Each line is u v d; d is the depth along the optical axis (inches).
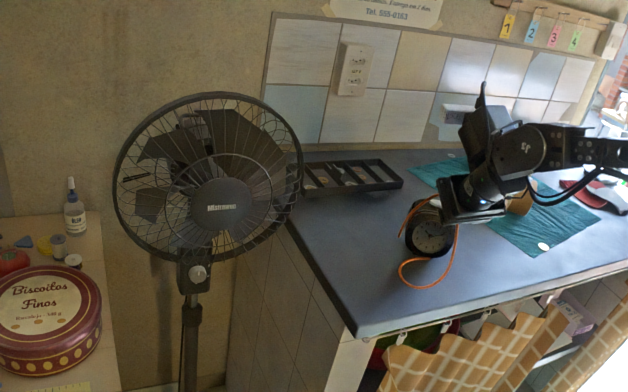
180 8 34.24
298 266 35.93
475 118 25.14
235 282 52.41
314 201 38.88
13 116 33.36
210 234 31.97
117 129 37.54
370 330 28.64
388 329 29.43
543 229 42.20
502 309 56.17
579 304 57.72
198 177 28.16
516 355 39.70
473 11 45.13
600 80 59.32
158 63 35.95
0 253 30.37
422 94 48.19
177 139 26.04
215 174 28.08
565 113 59.77
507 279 34.65
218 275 51.05
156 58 35.66
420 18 43.04
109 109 36.34
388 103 47.10
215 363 59.23
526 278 35.20
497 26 47.41
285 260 38.23
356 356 32.57
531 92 54.74
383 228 37.40
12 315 25.80
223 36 36.87
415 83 47.05
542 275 35.93
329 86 43.32
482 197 26.20
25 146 34.99
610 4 52.25
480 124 24.89
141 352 52.85
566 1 49.27
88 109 35.62
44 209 38.57
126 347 51.47
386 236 36.53
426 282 32.64
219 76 38.68
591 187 52.11
